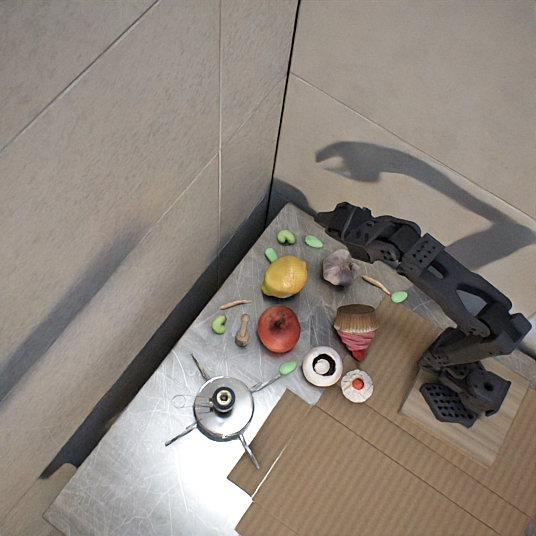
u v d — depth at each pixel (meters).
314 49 0.795
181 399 0.963
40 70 0.426
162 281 0.904
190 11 0.549
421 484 0.938
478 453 0.942
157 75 0.563
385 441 0.958
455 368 0.917
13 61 0.399
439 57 0.690
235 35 0.653
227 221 1.015
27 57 0.408
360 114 0.840
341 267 1.021
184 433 0.931
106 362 0.895
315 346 1.008
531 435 0.976
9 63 0.397
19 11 0.380
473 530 0.918
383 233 0.812
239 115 0.793
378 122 0.828
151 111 0.591
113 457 0.925
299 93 0.878
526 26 0.602
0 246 0.503
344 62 0.781
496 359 1.020
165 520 0.898
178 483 0.917
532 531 0.926
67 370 0.783
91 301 0.724
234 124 0.795
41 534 1.129
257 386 0.947
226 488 0.919
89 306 0.728
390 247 0.782
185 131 0.681
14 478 0.840
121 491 0.908
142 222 0.721
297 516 0.909
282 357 0.998
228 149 0.828
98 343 0.823
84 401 0.909
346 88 0.815
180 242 0.875
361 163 0.917
